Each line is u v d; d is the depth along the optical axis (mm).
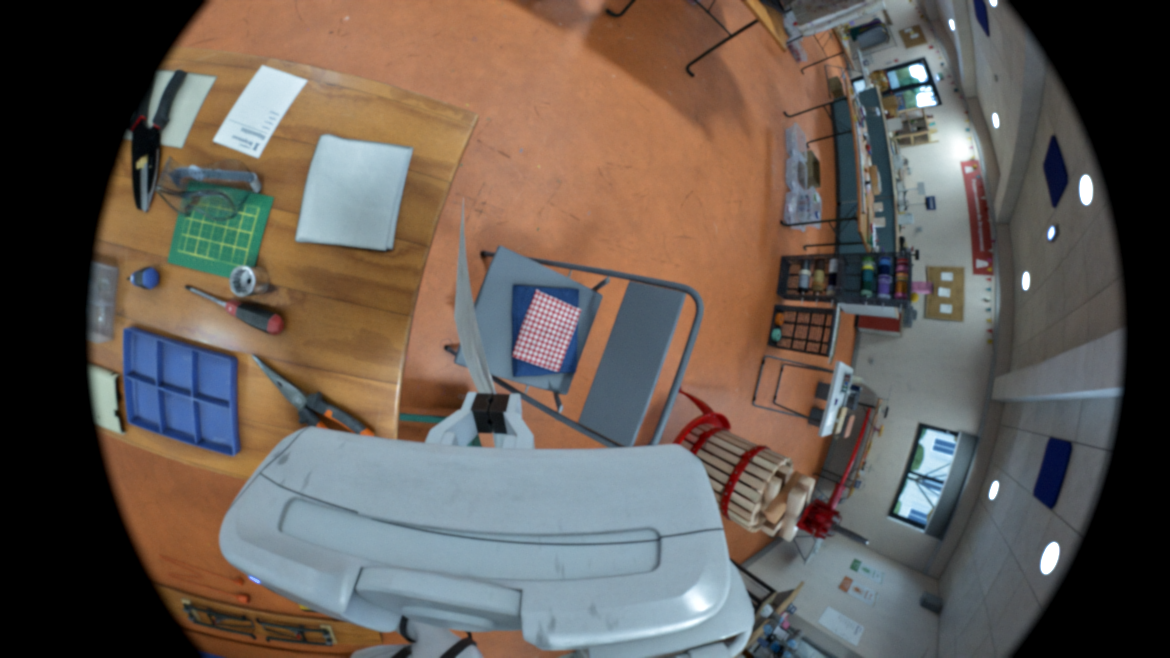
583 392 1425
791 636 1343
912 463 3118
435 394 1057
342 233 304
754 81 2006
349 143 283
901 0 2653
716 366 1971
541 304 769
